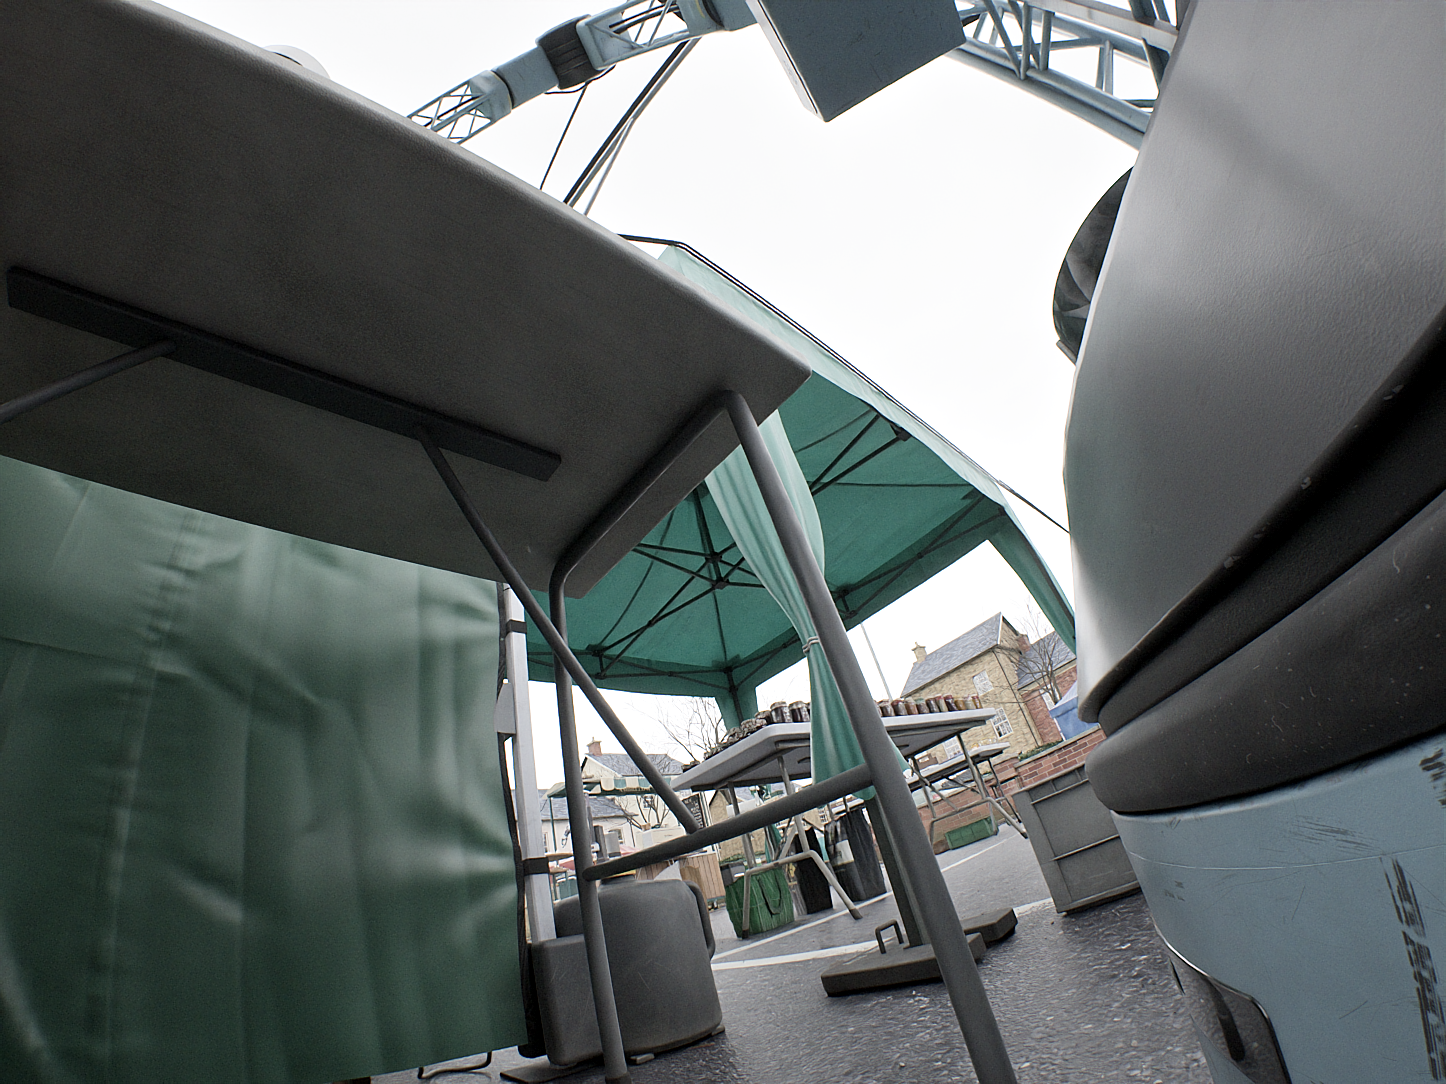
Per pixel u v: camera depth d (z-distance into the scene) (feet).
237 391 1.566
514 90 2.727
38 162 0.827
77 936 1.133
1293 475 0.174
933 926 1.013
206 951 1.417
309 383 1.590
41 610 1.555
